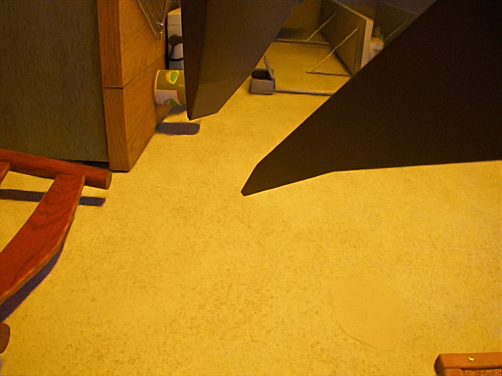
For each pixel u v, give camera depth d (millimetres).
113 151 747
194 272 538
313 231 631
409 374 404
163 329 451
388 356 426
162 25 837
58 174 641
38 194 689
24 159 638
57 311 461
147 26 794
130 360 410
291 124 1028
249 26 93
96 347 421
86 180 643
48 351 409
